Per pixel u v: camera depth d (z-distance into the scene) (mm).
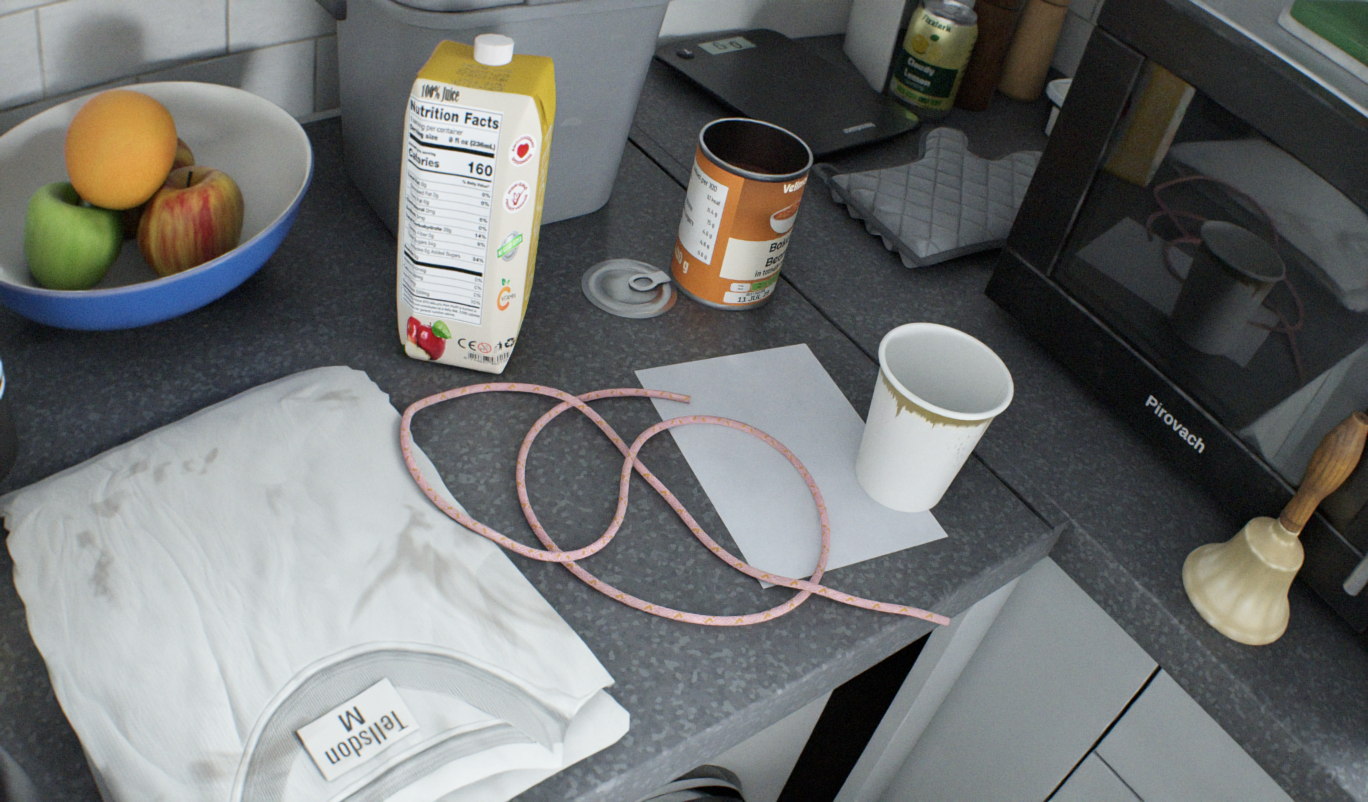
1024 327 807
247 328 640
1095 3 1204
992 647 845
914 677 839
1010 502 690
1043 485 710
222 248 604
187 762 410
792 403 708
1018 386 780
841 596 594
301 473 538
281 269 686
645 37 711
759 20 1094
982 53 1063
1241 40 606
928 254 844
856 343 773
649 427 662
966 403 663
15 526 468
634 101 755
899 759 958
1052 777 835
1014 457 723
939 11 994
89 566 460
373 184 733
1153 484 739
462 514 547
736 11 1065
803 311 782
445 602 504
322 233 723
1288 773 610
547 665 499
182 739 416
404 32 610
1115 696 760
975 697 878
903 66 1029
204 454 531
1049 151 738
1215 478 716
